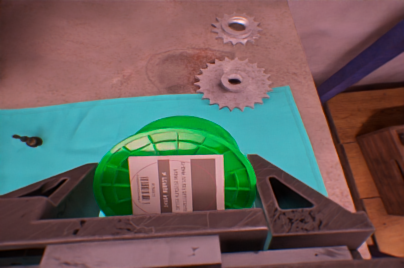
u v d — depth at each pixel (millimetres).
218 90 377
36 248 82
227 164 118
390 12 639
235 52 404
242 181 119
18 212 81
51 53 393
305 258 75
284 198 122
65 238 74
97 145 356
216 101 371
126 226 76
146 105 374
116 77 386
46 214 84
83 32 405
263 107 380
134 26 411
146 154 117
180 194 118
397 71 1041
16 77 380
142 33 408
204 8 425
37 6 415
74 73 385
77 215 104
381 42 635
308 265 67
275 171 122
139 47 401
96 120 366
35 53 392
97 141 358
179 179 116
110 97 377
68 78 383
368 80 1110
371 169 931
